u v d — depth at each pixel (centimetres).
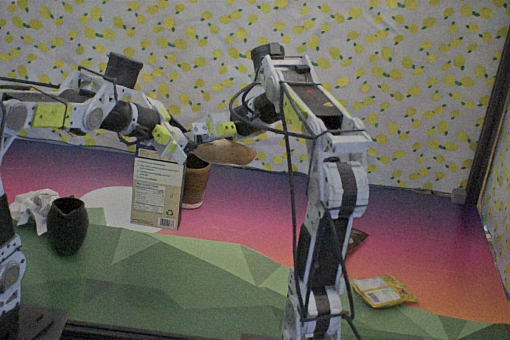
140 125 166.2
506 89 215.0
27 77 224.6
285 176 231.1
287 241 205.0
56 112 147.2
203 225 206.6
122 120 163.9
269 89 156.8
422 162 229.6
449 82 219.7
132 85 163.2
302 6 212.2
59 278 183.3
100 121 156.8
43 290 179.3
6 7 217.4
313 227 144.0
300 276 148.7
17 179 214.4
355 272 197.5
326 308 150.0
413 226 217.3
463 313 189.4
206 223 207.5
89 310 175.6
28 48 221.1
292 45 216.6
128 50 220.1
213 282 188.2
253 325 177.5
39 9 216.7
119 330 167.1
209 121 168.9
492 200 218.3
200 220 208.3
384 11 212.2
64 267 186.6
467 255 209.0
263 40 217.1
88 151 230.2
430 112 223.2
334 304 150.5
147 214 201.9
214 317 178.2
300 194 224.1
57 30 219.2
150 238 199.5
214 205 214.7
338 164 140.7
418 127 224.9
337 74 219.3
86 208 207.0
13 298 155.3
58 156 226.2
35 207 202.3
